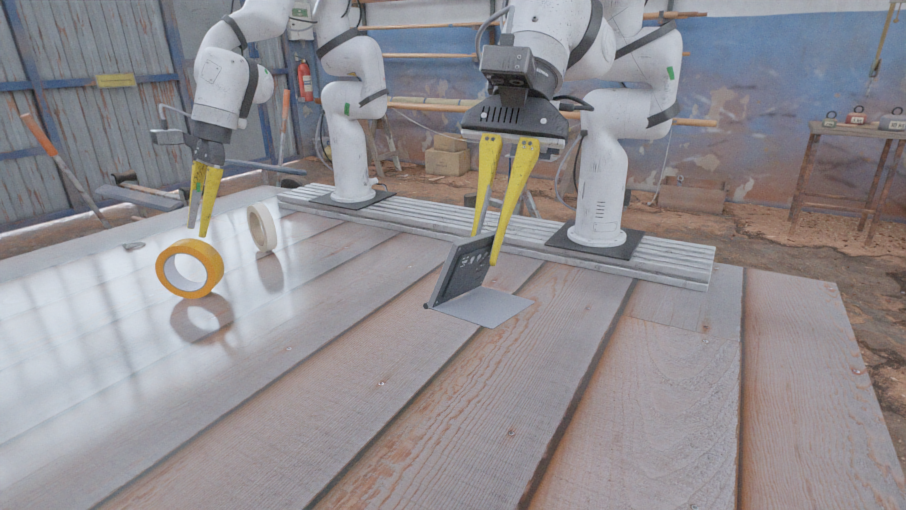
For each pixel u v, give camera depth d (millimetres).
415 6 5161
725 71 3959
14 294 944
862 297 2645
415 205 1332
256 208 1081
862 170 3728
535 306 876
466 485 518
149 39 4354
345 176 1316
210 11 4777
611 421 604
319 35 1181
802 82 3731
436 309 432
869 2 3392
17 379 697
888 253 3183
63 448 574
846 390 653
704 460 546
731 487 512
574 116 4122
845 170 3781
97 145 4165
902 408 1837
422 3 5109
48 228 3857
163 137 814
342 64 1189
